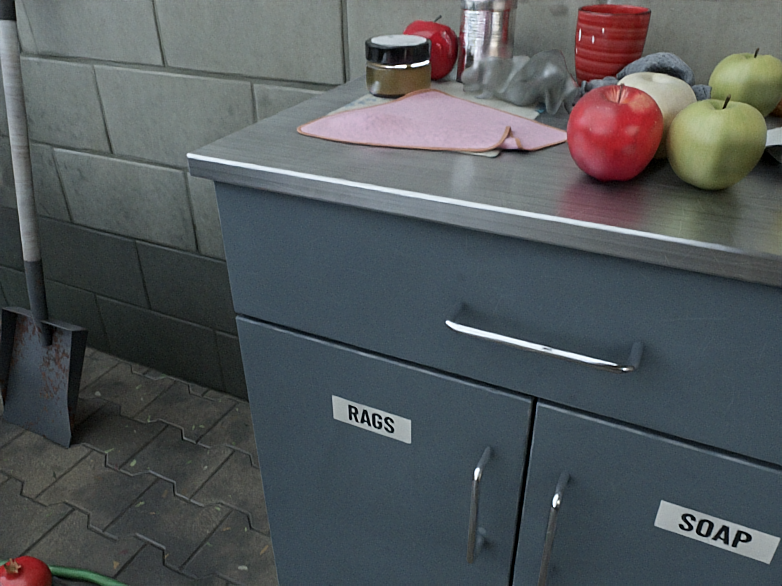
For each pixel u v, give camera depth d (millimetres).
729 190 556
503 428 661
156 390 1687
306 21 1076
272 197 651
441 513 767
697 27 837
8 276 1866
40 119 1484
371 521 836
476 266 584
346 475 813
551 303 568
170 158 1362
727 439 555
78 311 1792
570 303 559
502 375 629
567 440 632
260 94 1185
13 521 1333
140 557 1255
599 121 531
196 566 1237
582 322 563
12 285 1879
